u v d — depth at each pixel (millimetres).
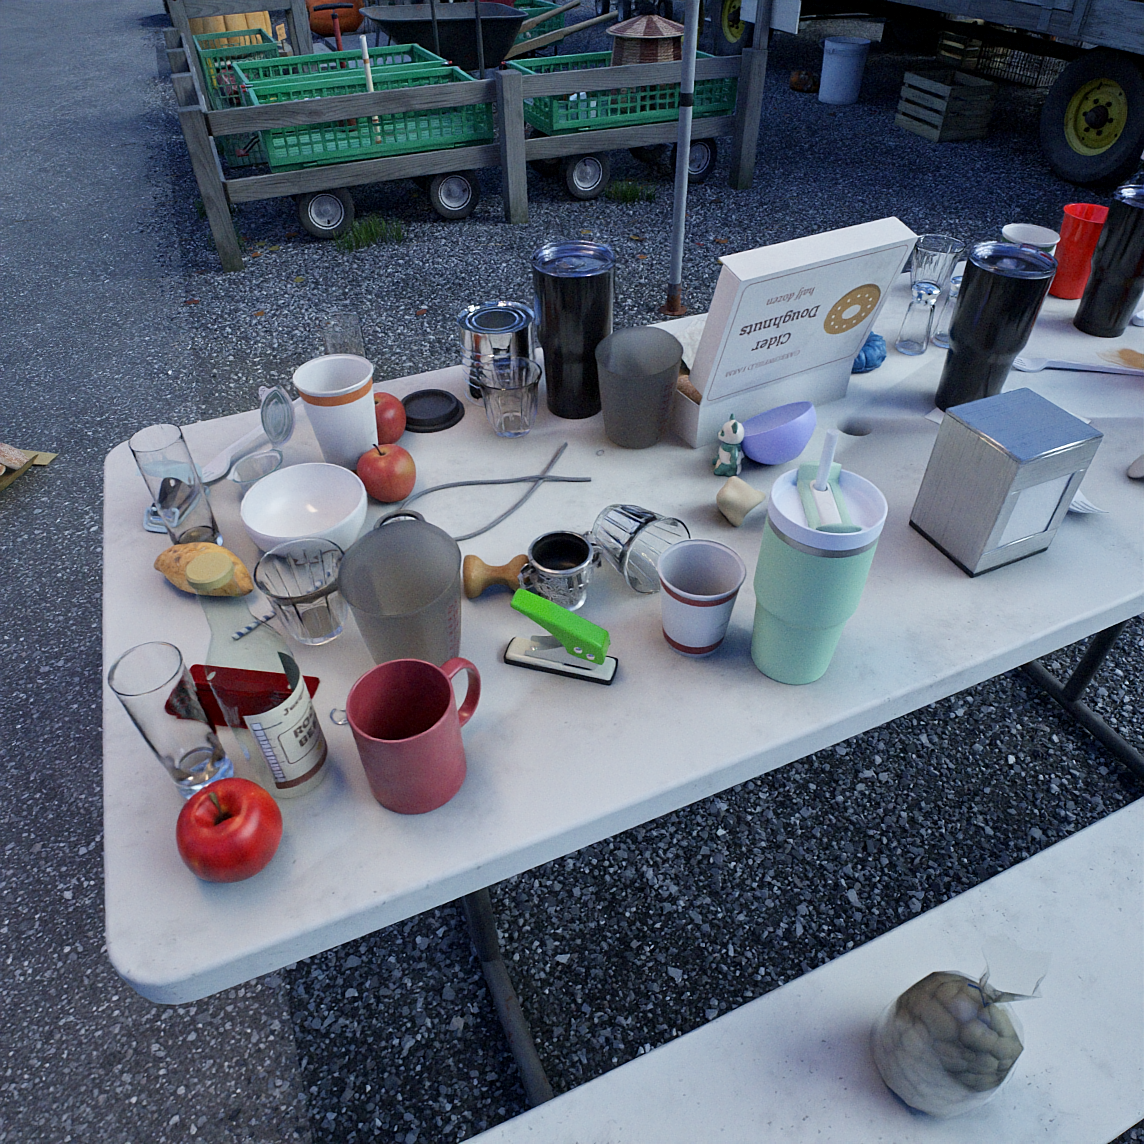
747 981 1248
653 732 697
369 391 906
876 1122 729
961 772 1520
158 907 584
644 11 3696
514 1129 731
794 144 4702
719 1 3855
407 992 1242
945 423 806
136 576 854
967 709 1630
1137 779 1501
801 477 667
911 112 4859
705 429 1004
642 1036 1191
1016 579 832
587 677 736
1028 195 4003
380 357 2775
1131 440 1023
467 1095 1135
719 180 4195
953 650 761
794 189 4061
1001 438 759
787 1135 723
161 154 4770
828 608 653
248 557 874
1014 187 4107
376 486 904
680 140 2610
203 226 3791
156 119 5451
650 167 4365
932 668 745
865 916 1320
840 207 3868
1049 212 3827
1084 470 790
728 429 938
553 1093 1129
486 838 625
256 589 836
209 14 4719
